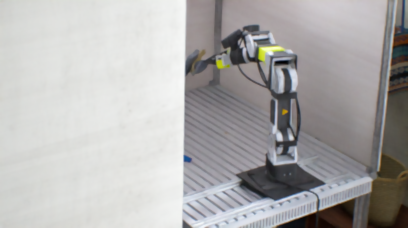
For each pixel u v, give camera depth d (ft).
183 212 9.660
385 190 11.618
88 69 5.795
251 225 9.559
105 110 5.972
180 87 6.249
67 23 5.602
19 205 5.851
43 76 5.633
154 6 5.911
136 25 5.884
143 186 6.361
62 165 5.931
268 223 9.690
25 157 5.756
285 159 10.048
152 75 6.086
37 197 5.907
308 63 11.146
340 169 10.595
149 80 6.086
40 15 5.482
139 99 6.093
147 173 6.342
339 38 10.611
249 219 9.581
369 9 10.123
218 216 9.470
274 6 11.438
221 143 11.179
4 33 5.392
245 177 10.190
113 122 6.039
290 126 9.937
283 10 11.314
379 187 11.622
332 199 10.135
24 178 5.804
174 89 6.226
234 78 12.446
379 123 10.303
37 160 5.813
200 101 12.237
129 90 6.024
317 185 10.060
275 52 9.909
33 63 5.565
